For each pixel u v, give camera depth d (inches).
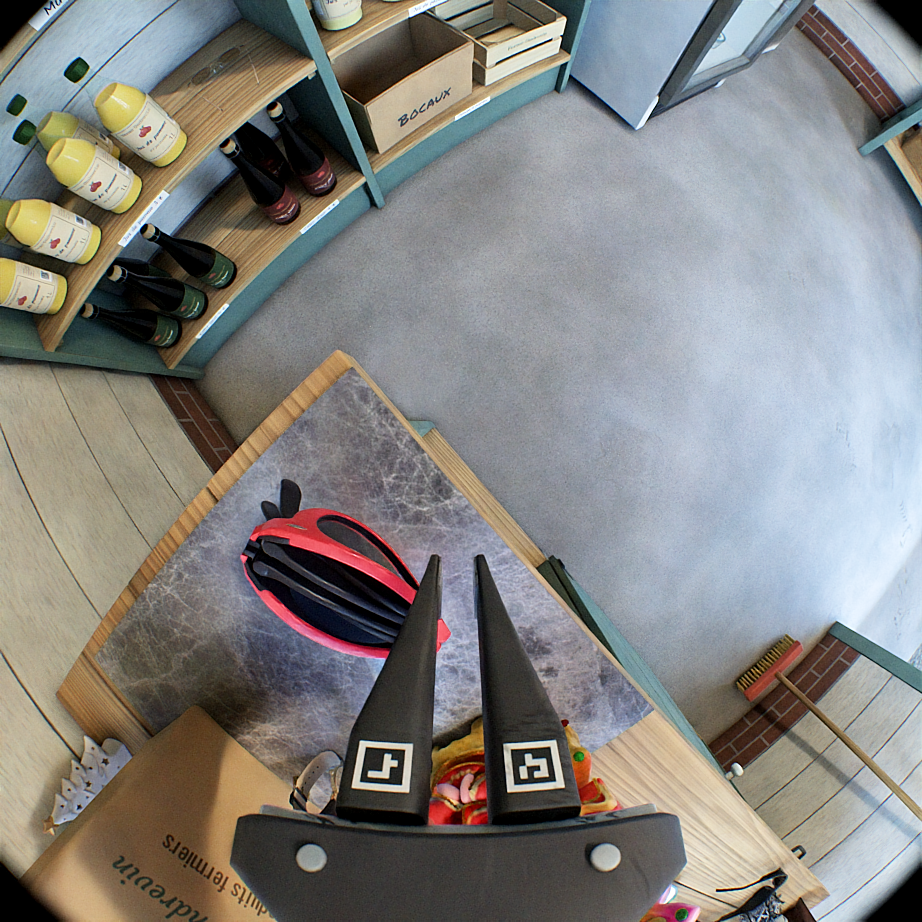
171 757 7.89
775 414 43.66
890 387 42.64
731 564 45.53
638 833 2.02
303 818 2.51
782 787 32.38
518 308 43.26
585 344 43.48
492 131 41.11
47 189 17.66
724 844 10.91
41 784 7.20
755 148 39.93
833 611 46.11
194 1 13.47
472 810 8.13
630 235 42.12
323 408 9.31
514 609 9.68
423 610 5.01
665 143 40.58
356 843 2.01
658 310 42.91
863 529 44.82
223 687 10.13
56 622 13.47
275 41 17.96
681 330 43.05
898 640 46.76
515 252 42.66
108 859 3.96
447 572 9.62
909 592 45.79
